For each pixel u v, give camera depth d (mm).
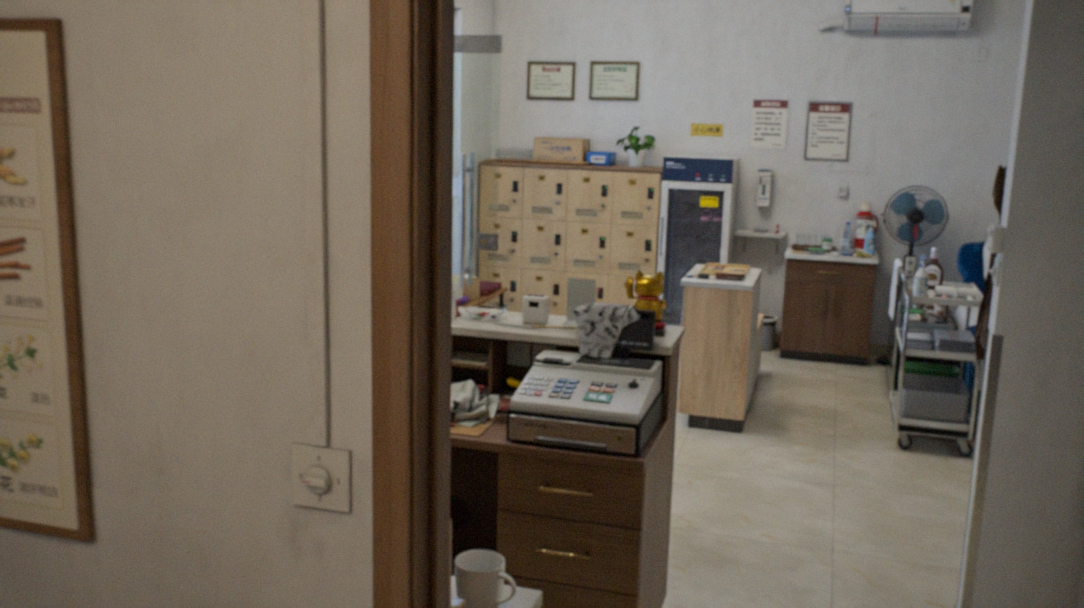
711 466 5113
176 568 1417
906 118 7279
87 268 1369
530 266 7912
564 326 3393
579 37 7860
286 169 1254
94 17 1295
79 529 1437
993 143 7143
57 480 1432
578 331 3204
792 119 7509
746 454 5307
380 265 1225
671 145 7802
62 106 1321
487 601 1765
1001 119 7101
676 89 7715
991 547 3375
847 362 7297
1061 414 3237
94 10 1294
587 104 7936
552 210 7779
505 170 7831
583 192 7682
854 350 7205
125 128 1312
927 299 5270
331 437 1305
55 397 1407
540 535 3009
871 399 6408
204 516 1387
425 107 1213
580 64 7895
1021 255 3187
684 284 5580
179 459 1382
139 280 1348
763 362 7287
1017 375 3254
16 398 1427
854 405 6264
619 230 7653
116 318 1370
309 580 1355
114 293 1364
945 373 5704
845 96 7372
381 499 1284
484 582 1753
